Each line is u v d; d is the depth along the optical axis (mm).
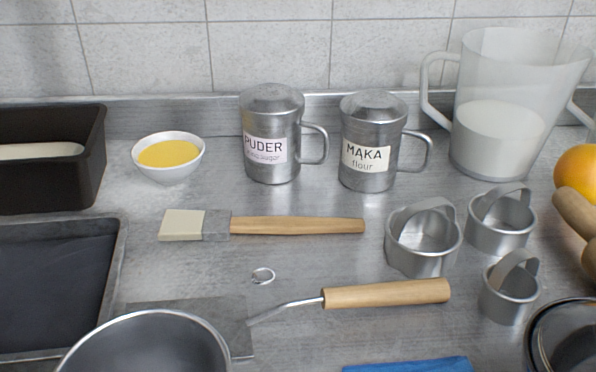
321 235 515
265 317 415
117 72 627
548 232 523
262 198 565
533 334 331
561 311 334
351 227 513
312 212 546
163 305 426
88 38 600
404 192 578
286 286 458
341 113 542
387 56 646
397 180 597
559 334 315
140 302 426
